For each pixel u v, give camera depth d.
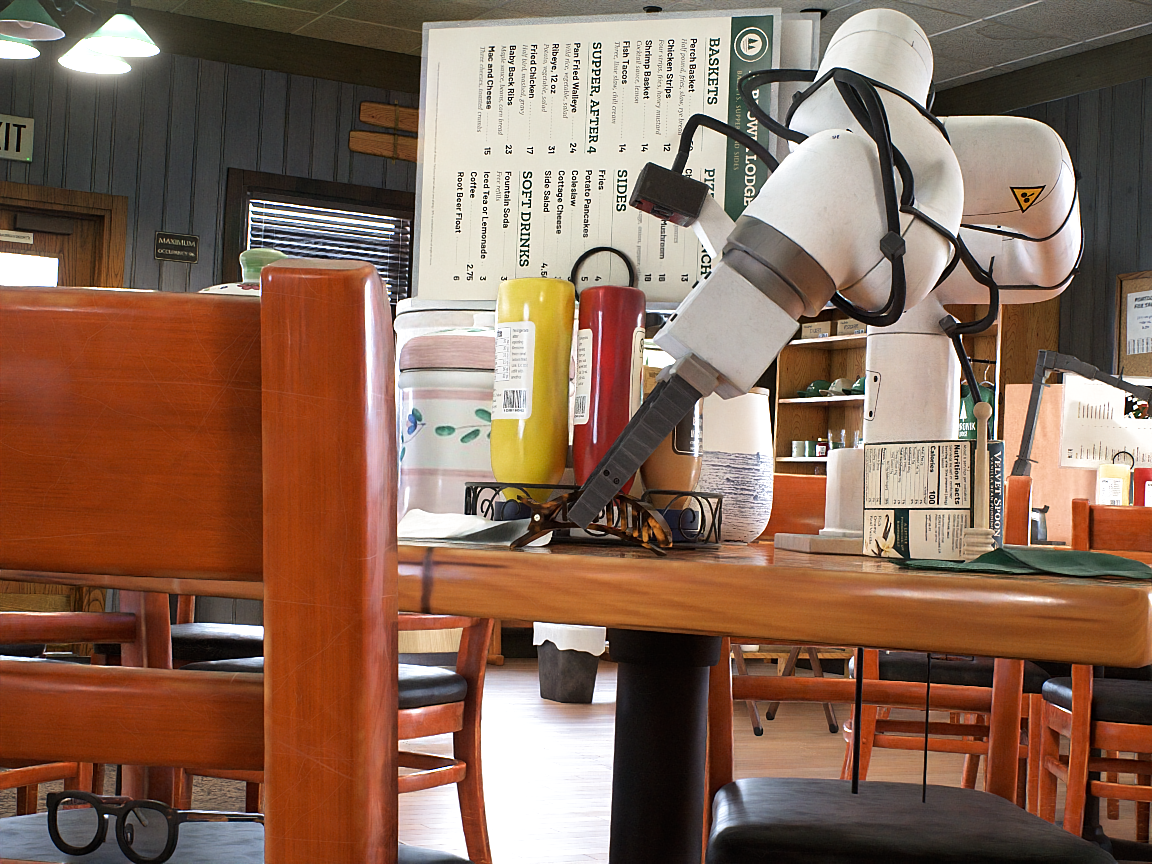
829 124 1.192
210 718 0.571
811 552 1.456
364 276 0.523
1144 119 8.267
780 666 8.363
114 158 8.560
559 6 8.277
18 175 8.347
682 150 1.153
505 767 5.492
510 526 1.310
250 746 0.573
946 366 1.530
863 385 9.602
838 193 1.117
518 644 9.541
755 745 6.315
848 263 1.132
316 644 0.544
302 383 0.527
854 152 1.122
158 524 0.553
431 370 1.526
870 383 1.550
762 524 1.762
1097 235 8.481
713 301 1.111
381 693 0.565
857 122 1.190
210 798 4.675
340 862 0.557
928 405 1.522
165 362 0.543
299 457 0.532
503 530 1.321
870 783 2.148
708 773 2.175
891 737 4.142
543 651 7.536
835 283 1.136
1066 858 1.788
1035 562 1.132
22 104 8.360
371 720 0.554
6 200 8.315
